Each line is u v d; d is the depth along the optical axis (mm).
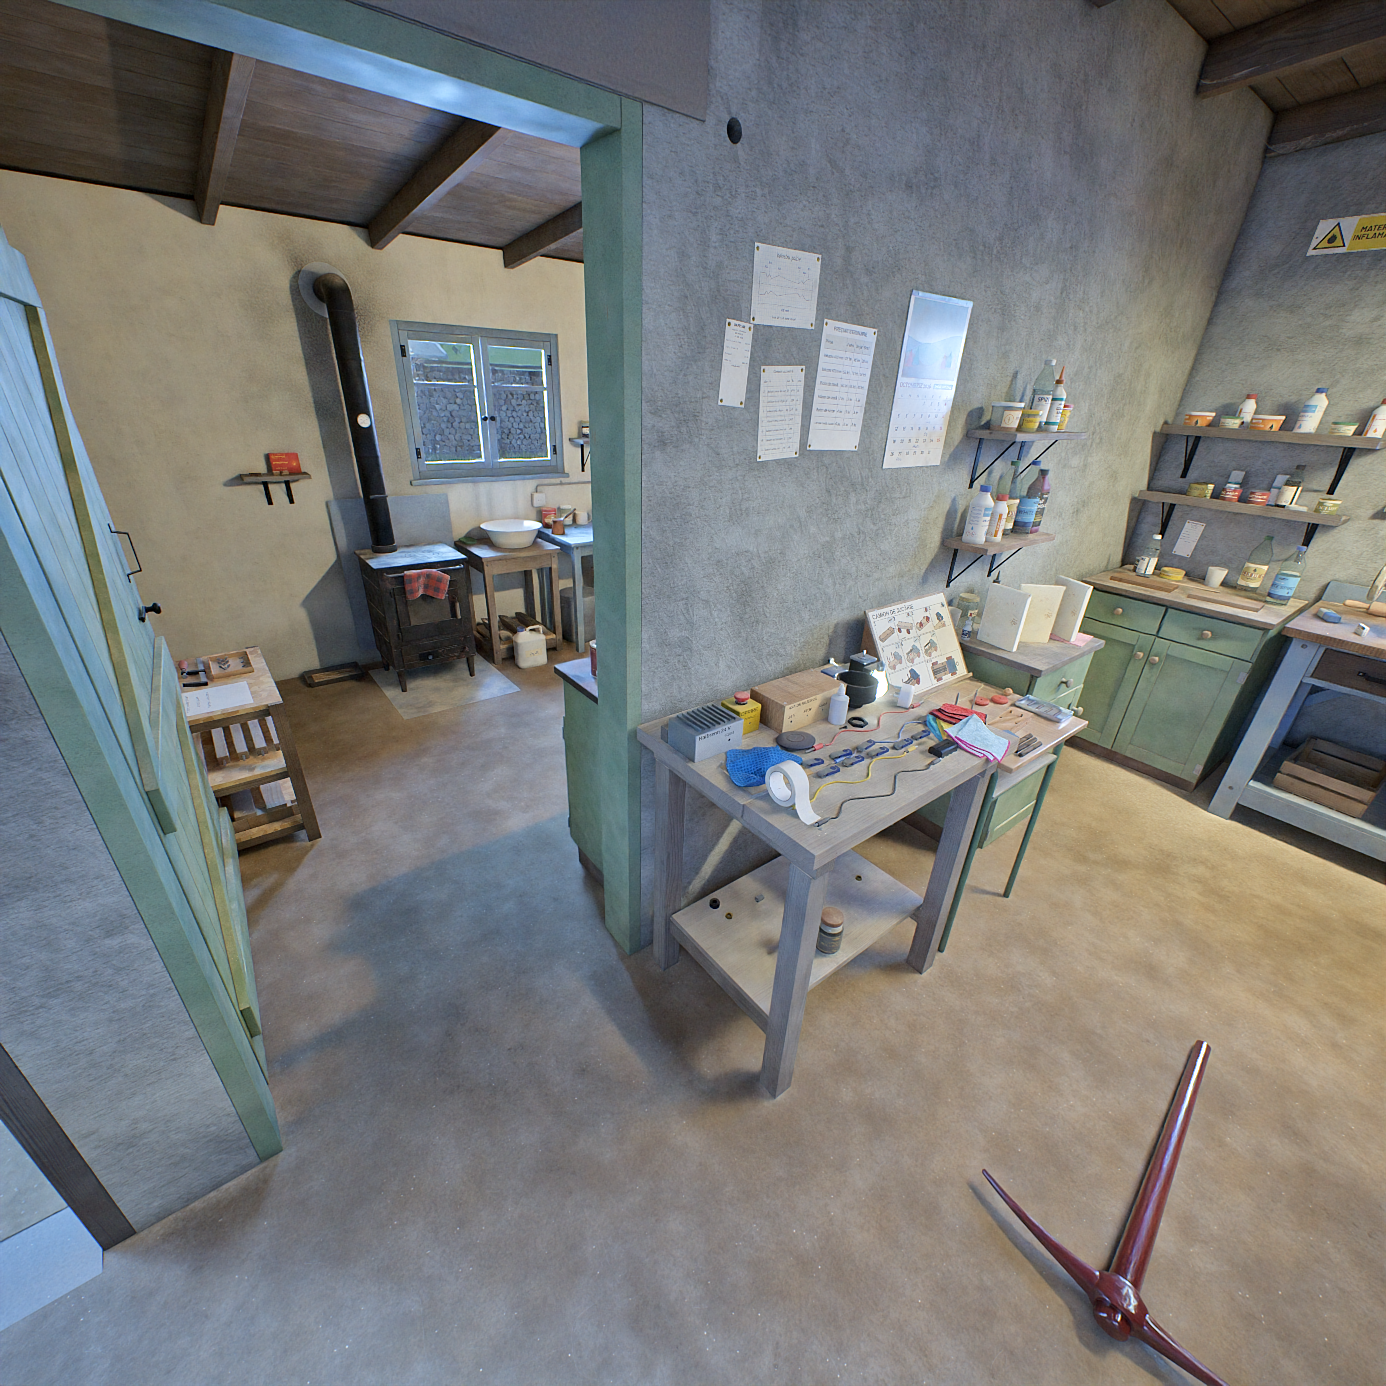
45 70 1831
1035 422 2063
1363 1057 1824
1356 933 2258
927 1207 1442
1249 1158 1565
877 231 1537
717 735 1496
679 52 1108
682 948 2075
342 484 3531
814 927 1399
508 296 3685
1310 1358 1239
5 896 981
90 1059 1149
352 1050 1719
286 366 3186
